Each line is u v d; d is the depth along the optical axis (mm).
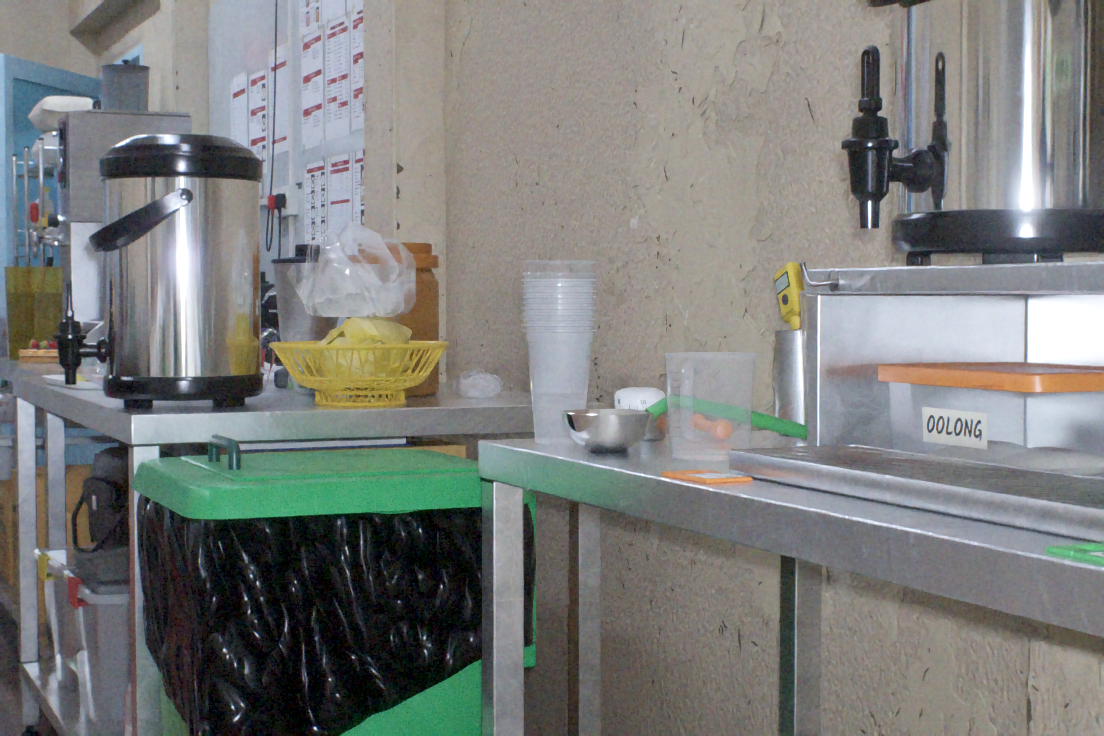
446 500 2310
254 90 5503
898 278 1663
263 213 5432
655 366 3027
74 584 3337
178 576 2279
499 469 2092
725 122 2792
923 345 1851
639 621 3106
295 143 5083
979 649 2222
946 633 2282
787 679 2313
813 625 2303
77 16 7947
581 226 3299
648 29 3031
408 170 3928
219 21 5923
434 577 2321
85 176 5335
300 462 2464
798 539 1479
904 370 1729
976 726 2230
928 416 1710
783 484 1646
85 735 3283
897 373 1740
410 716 2334
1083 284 1427
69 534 4157
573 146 3325
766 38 2666
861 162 1615
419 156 3938
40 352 4678
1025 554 1209
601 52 3205
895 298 1835
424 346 2789
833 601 2530
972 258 2221
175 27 6045
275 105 5175
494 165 3692
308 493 2243
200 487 2218
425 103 3937
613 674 3207
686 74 2905
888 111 2382
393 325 2868
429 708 2344
